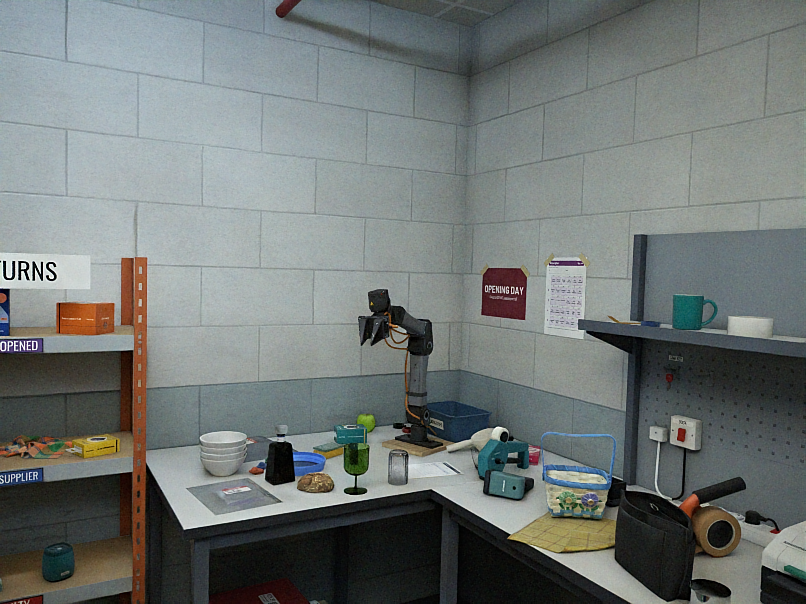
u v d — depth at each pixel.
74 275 1.928
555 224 2.510
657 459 2.067
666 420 2.055
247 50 2.496
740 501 1.840
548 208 2.544
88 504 2.315
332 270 2.721
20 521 2.214
